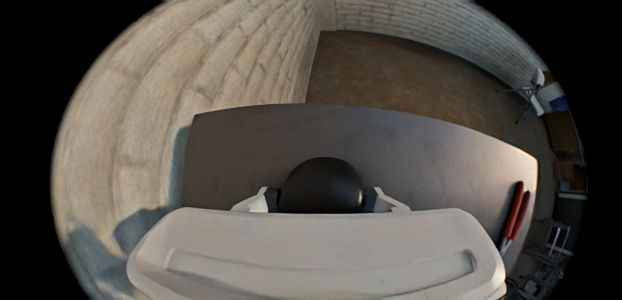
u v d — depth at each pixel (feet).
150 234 0.173
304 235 0.229
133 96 0.264
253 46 0.887
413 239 0.211
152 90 0.342
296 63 2.088
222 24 0.418
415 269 0.167
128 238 0.329
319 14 2.227
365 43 3.047
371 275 0.169
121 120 0.259
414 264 0.175
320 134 0.486
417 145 0.458
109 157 0.248
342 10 2.012
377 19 2.215
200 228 0.227
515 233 0.363
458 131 0.438
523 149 2.573
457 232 0.209
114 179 0.289
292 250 0.202
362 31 3.016
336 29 3.087
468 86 2.782
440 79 2.897
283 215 0.274
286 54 1.622
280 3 0.693
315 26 2.421
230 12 0.359
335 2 1.626
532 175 0.375
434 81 2.926
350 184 0.381
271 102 1.669
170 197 0.615
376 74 3.086
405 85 3.030
